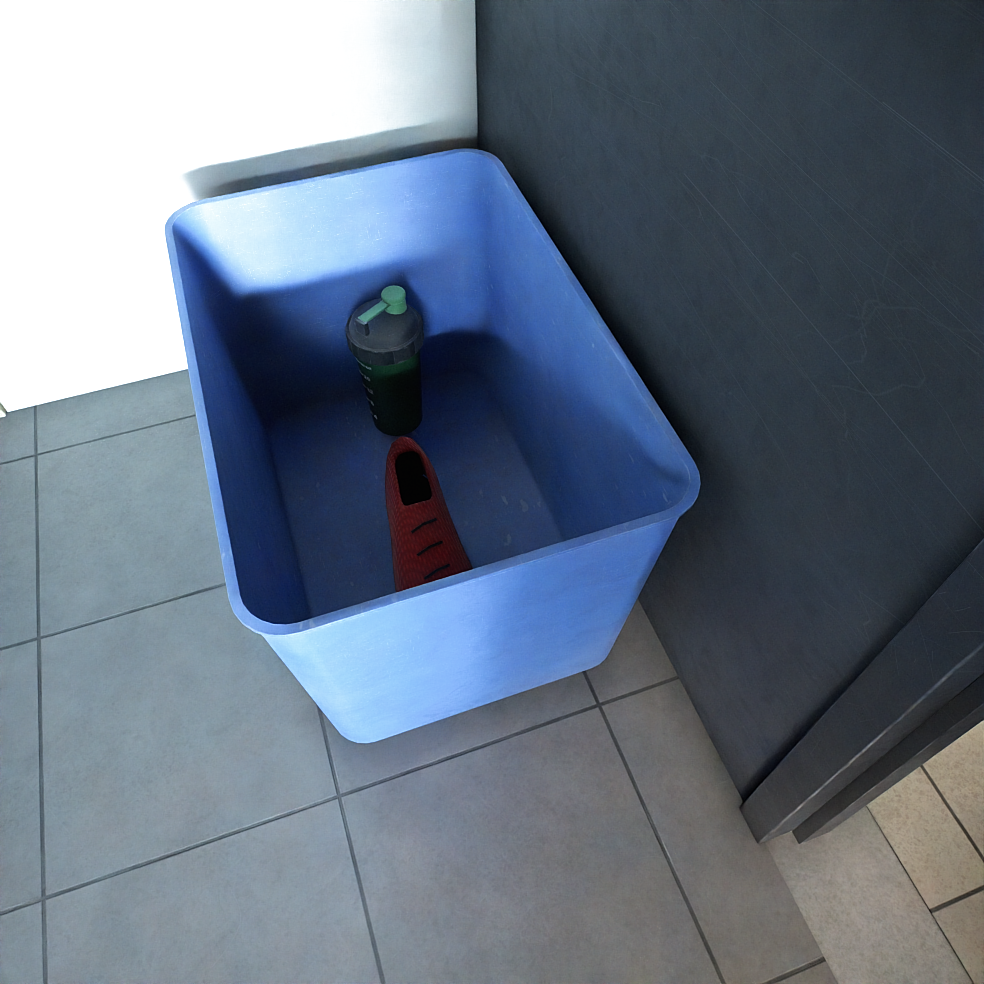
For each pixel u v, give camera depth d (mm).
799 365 536
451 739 877
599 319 778
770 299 547
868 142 424
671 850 808
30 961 754
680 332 684
